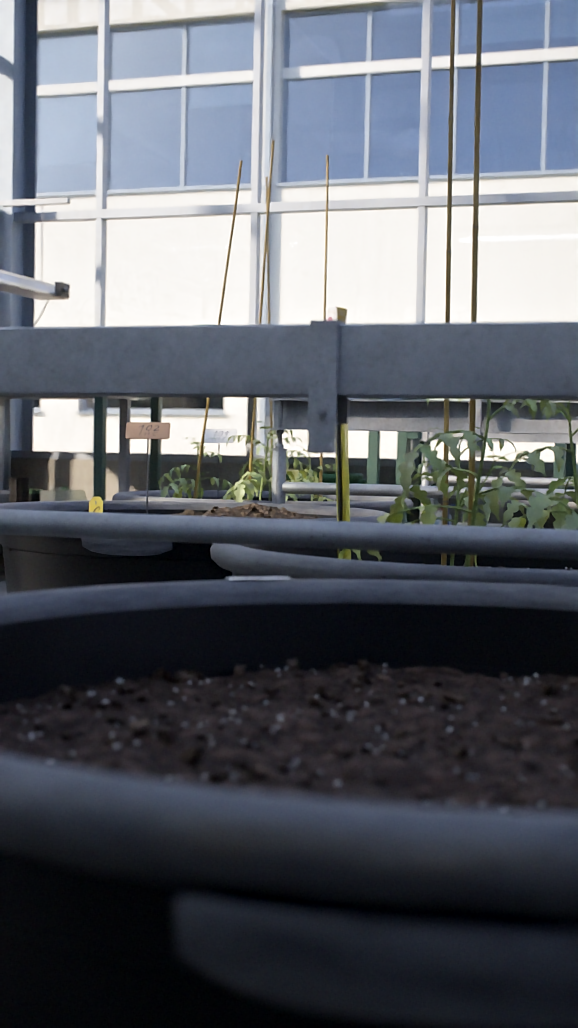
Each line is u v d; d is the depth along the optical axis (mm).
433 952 410
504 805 734
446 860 408
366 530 1260
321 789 728
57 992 501
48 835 452
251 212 5740
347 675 1124
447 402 1999
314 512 2916
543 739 885
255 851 421
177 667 1125
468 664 1182
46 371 1347
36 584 2385
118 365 1322
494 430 2905
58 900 489
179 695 1018
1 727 891
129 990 483
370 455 4928
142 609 1104
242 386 1283
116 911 476
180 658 1126
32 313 6194
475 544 1227
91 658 1070
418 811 421
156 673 1084
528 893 406
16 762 475
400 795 747
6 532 1381
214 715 954
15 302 6132
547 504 1487
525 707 1015
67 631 1050
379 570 1395
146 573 2276
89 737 874
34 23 6132
